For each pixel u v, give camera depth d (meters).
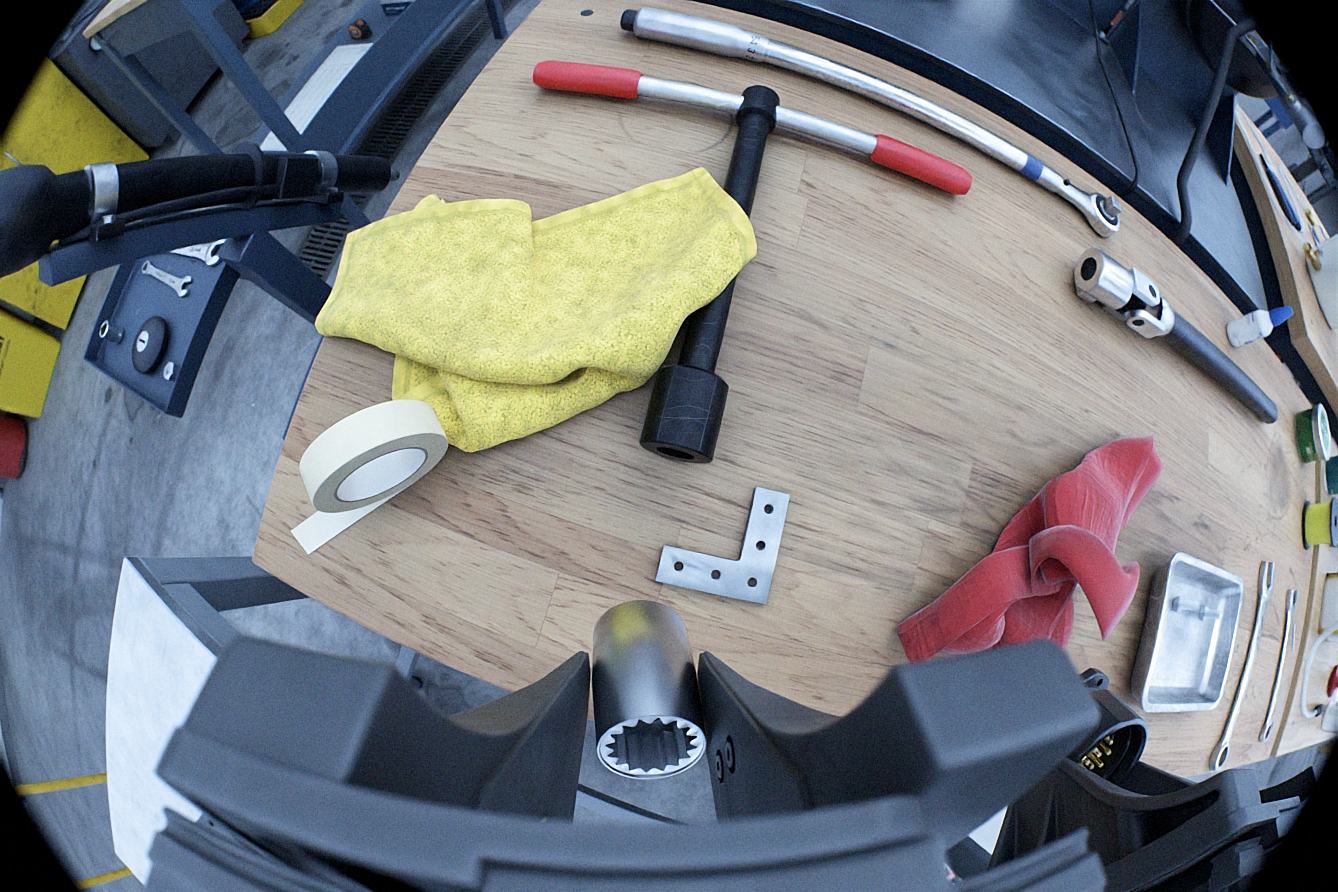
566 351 0.242
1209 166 0.384
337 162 0.505
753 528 0.273
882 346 0.297
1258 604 0.282
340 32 1.043
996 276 0.311
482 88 0.320
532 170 0.307
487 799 0.051
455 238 0.276
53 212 0.154
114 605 0.987
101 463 1.056
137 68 0.464
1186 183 0.329
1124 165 0.351
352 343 0.285
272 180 0.408
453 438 0.266
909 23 0.358
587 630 0.266
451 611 0.264
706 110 0.321
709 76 0.328
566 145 0.312
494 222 0.275
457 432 0.266
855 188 0.316
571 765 0.106
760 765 0.071
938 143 0.329
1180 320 0.284
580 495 0.277
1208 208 0.363
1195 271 0.337
